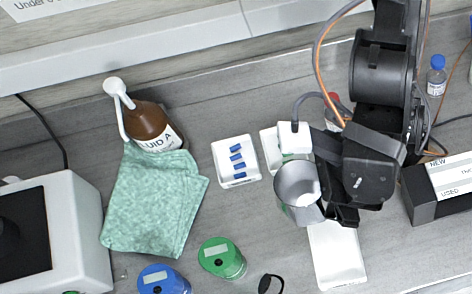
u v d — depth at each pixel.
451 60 1.088
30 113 0.920
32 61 0.792
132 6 0.792
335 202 0.578
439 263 0.949
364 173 0.501
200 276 0.922
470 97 1.062
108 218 0.923
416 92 1.060
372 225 0.966
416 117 0.811
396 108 0.534
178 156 0.948
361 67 0.467
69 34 0.802
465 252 0.957
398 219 0.972
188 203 0.952
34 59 0.793
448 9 1.024
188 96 1.005
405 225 0.969
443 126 1.038
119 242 0.914
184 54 0.918
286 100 1.042
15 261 0.802
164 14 0.825
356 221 0.611
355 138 0.493
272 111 1.032
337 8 0.891
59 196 0.847
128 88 0.944
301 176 0.664
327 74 1.065
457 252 0.957
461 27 1.068
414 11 0.747
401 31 0.499
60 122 0.958
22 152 0.983
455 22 1.047
